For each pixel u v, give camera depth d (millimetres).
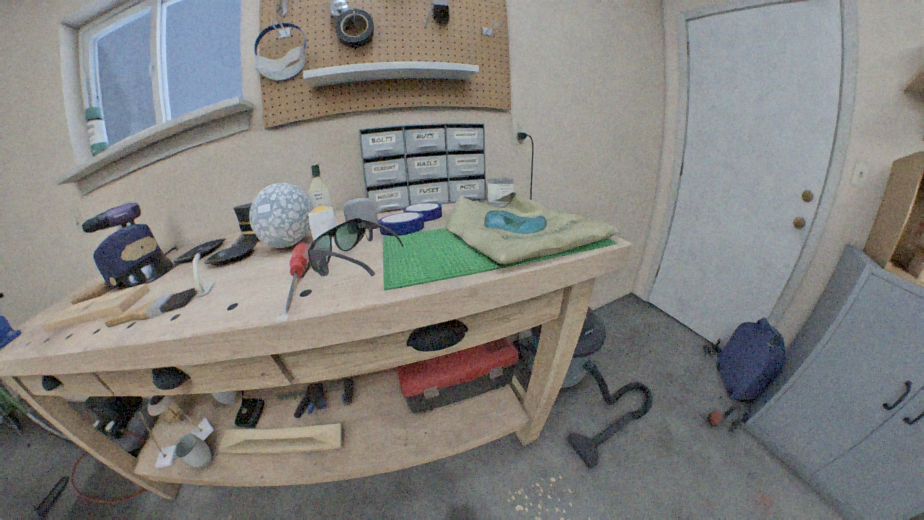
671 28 778
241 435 494
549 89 808
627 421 751
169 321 185
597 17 708
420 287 276
